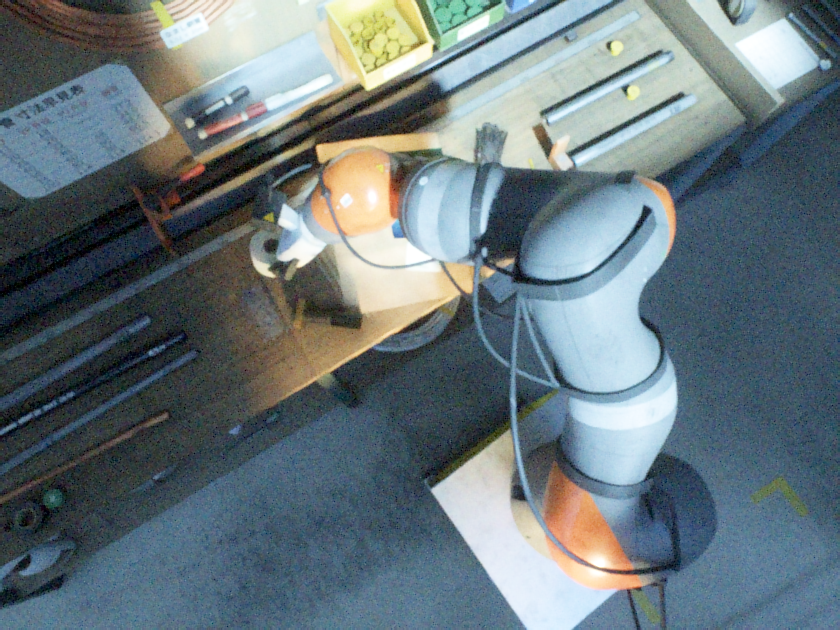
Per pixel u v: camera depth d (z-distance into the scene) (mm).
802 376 2053
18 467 1132
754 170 2263
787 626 1846
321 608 1852
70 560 1690
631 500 716
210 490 1944
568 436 748
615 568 743
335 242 952
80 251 1232
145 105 1057
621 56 1383
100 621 1841
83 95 971
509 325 2097
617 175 628
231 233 1259
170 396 1169
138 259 1226
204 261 1244
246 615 1846
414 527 1915
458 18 1145
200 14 895
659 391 662
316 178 1297
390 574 1878
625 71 1373
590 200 583
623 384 644
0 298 1183
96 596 1860
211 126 1079
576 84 1363
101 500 1117
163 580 1872
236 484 1949
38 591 1749
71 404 1164
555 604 1116
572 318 586
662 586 772
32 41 851
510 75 1369
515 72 1371
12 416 1158
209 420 1156
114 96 1005
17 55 857
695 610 1856
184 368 1184
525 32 1371
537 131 1330
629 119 1339
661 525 734
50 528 1103
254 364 1186
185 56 1014
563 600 1118
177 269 1237
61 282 1210
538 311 611
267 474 1958
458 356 2066
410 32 1156
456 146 1320
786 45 1402
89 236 1231
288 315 1214
